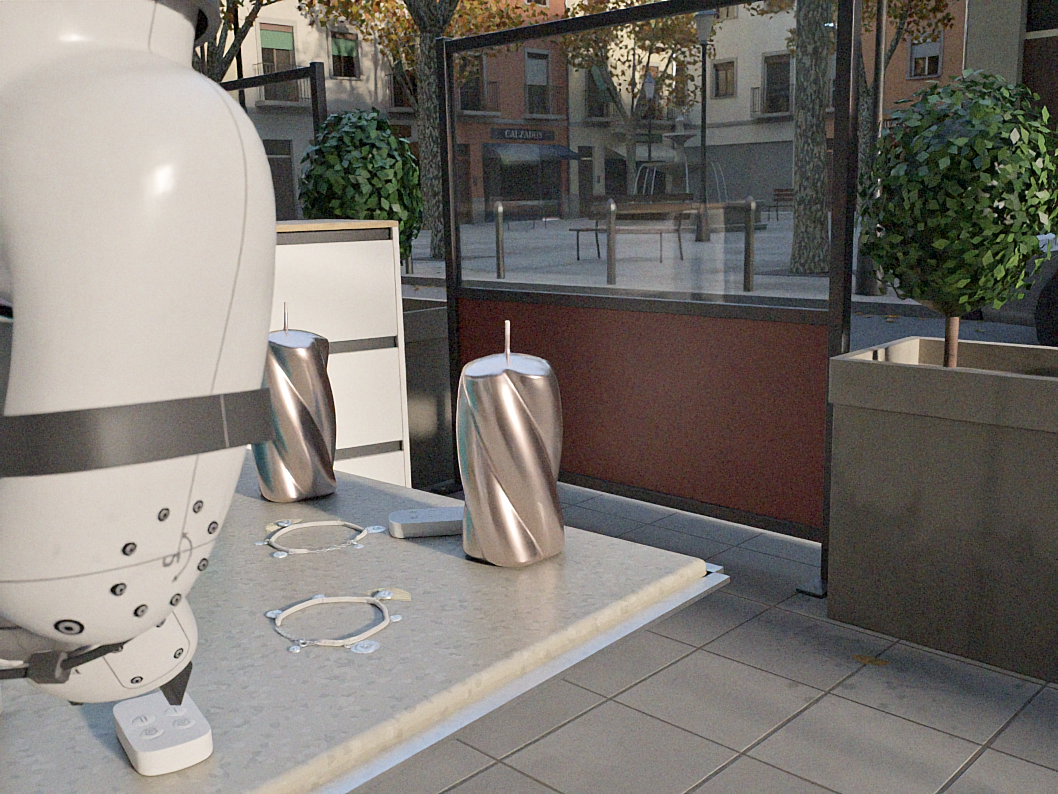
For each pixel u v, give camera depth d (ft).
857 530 7.419
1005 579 6.729
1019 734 6.024
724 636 7.445
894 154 6.853
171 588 1.011
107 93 0.864
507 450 2.118
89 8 0.907
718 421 8.896
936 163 6.696
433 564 2.220
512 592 2.052
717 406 8.878
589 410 9.928
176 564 1.002
